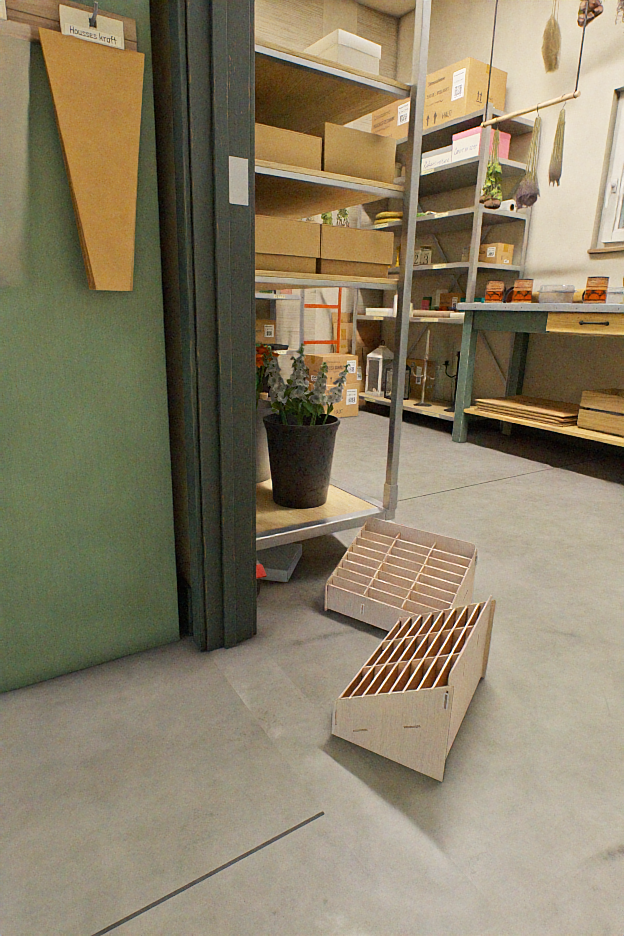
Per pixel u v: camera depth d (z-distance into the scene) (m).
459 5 3.691
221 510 1.194
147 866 0.780
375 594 1.397
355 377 4.142
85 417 1.075
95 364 1.060
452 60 3.802
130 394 1.110
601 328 2.561
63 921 0.706
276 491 1.703
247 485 1.220
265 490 1.849
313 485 1.664
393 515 1.705
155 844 0.813
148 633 1.270
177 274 1.122
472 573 1.408
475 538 1.967
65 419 1.056
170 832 0.833
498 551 1.862
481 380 3.960
